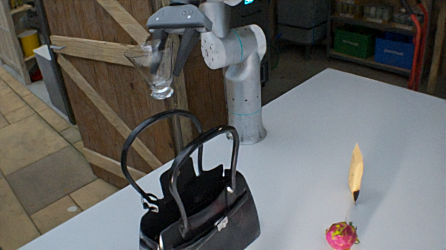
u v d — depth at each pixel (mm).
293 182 1149
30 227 2094
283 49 4484
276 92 3448
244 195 872
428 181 1074
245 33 1200
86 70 1957
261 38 1215
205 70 1903
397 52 3442
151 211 792
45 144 2965
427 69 3411
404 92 1616
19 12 3909
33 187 2451
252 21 3096
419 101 1530
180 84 1727
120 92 1864
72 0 1754
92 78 1957
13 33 3910
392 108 1498
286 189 1123
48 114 3464
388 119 1424
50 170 2624
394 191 1057
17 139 3078
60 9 1848
